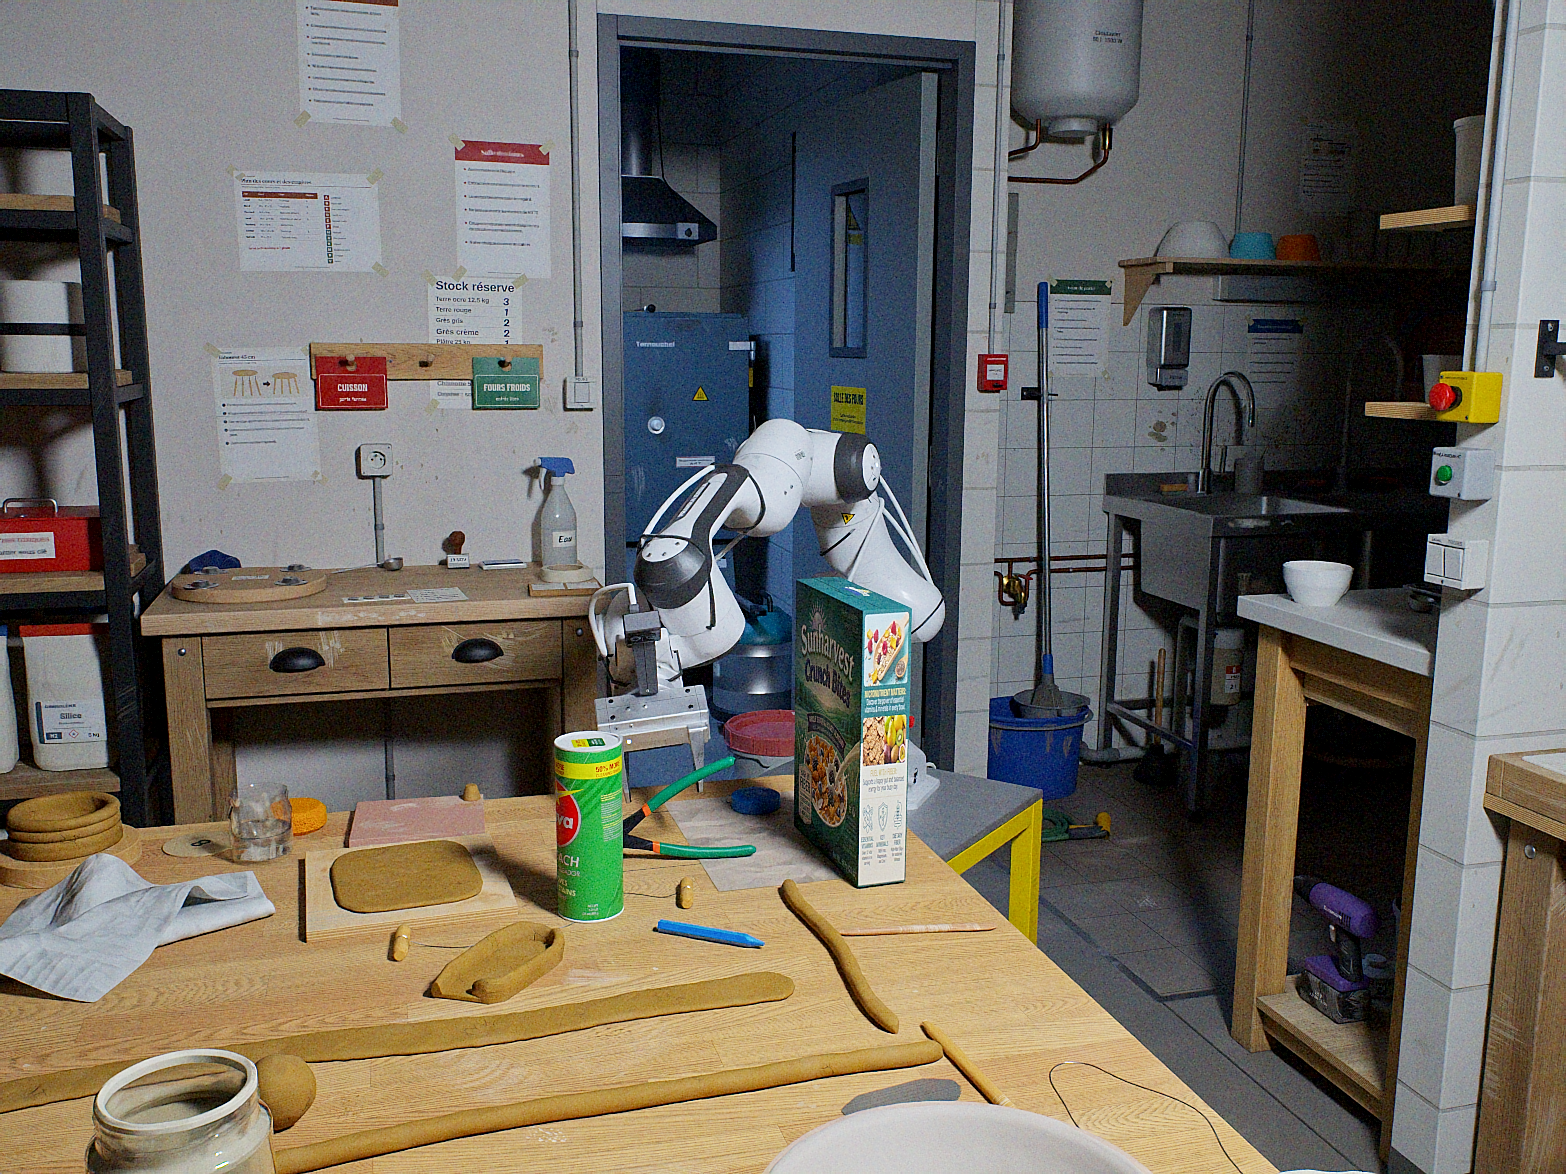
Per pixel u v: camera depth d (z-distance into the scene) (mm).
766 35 3244
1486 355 1986
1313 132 4431
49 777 2700
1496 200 1947
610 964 1280
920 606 2206
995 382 3515
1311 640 2522
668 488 5250
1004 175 3475
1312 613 2474
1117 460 4428
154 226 2953
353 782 3271
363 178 3053
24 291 2570
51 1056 1108
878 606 1427
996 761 4198
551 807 1710
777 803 1699
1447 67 4532
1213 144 4340
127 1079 759
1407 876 2273
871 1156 826
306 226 3037
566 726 2913
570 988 1232
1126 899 3472
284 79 2976
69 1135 998
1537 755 2036
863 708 1426
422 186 3091
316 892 1410
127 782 2702
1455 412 1990
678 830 1633
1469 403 1963
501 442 3235
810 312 4222
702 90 5866
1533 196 1911
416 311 3132
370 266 3088
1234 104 4337
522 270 3182
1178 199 4338
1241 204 4385
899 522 3748
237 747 3183
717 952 1307
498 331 3189
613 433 3300
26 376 2537
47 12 2831
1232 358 4484
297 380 3084
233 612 2658
